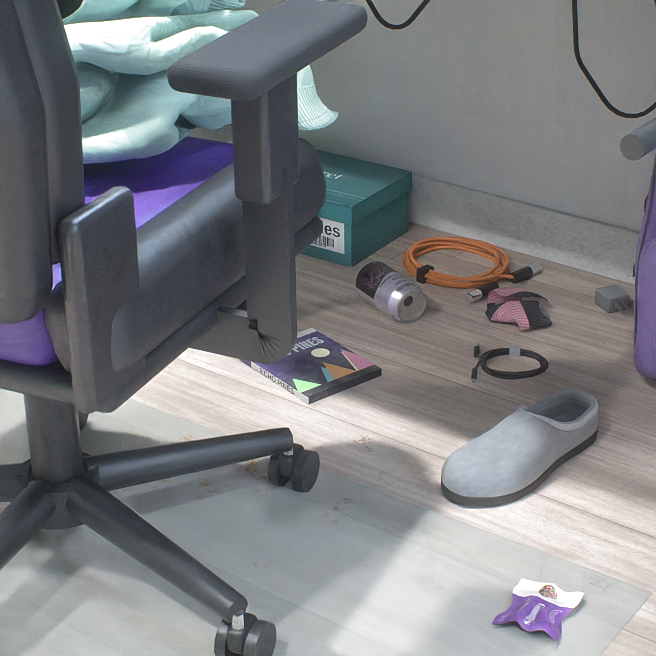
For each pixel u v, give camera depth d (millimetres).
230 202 1585
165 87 1647
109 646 1720
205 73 1346
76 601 1793
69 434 1765
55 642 1727
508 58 2526
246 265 1534
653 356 2155
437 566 1845
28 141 1239
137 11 1691
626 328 2389
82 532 1918
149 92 1649
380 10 2648
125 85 1683
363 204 2571
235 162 1454
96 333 1378
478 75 2575
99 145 1623
